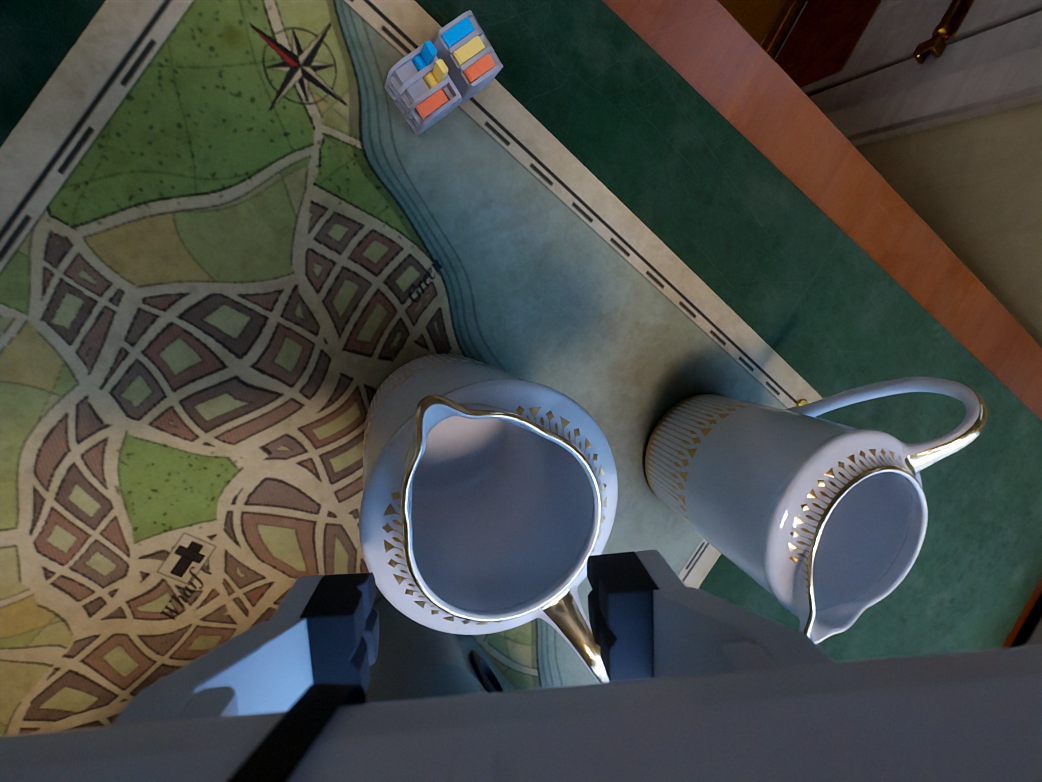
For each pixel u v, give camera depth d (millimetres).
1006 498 369
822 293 279
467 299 218
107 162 171
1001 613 396
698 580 291
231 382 196
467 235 213
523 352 231
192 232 183
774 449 192
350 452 215
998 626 398
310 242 195
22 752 52
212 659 77
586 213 228
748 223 256
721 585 297
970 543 366
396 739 51
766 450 194
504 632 257
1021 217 452
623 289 240
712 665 81
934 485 341
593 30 214
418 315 213
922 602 361
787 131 255
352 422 213
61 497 186
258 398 200
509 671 262
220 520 204
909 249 296
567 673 274
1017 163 477
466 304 219
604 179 228
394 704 56
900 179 577
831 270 278
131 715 66
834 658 343
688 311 254
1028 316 414
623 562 101
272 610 218
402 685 174
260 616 217
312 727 51
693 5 227
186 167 179
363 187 197
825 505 173
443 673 178
